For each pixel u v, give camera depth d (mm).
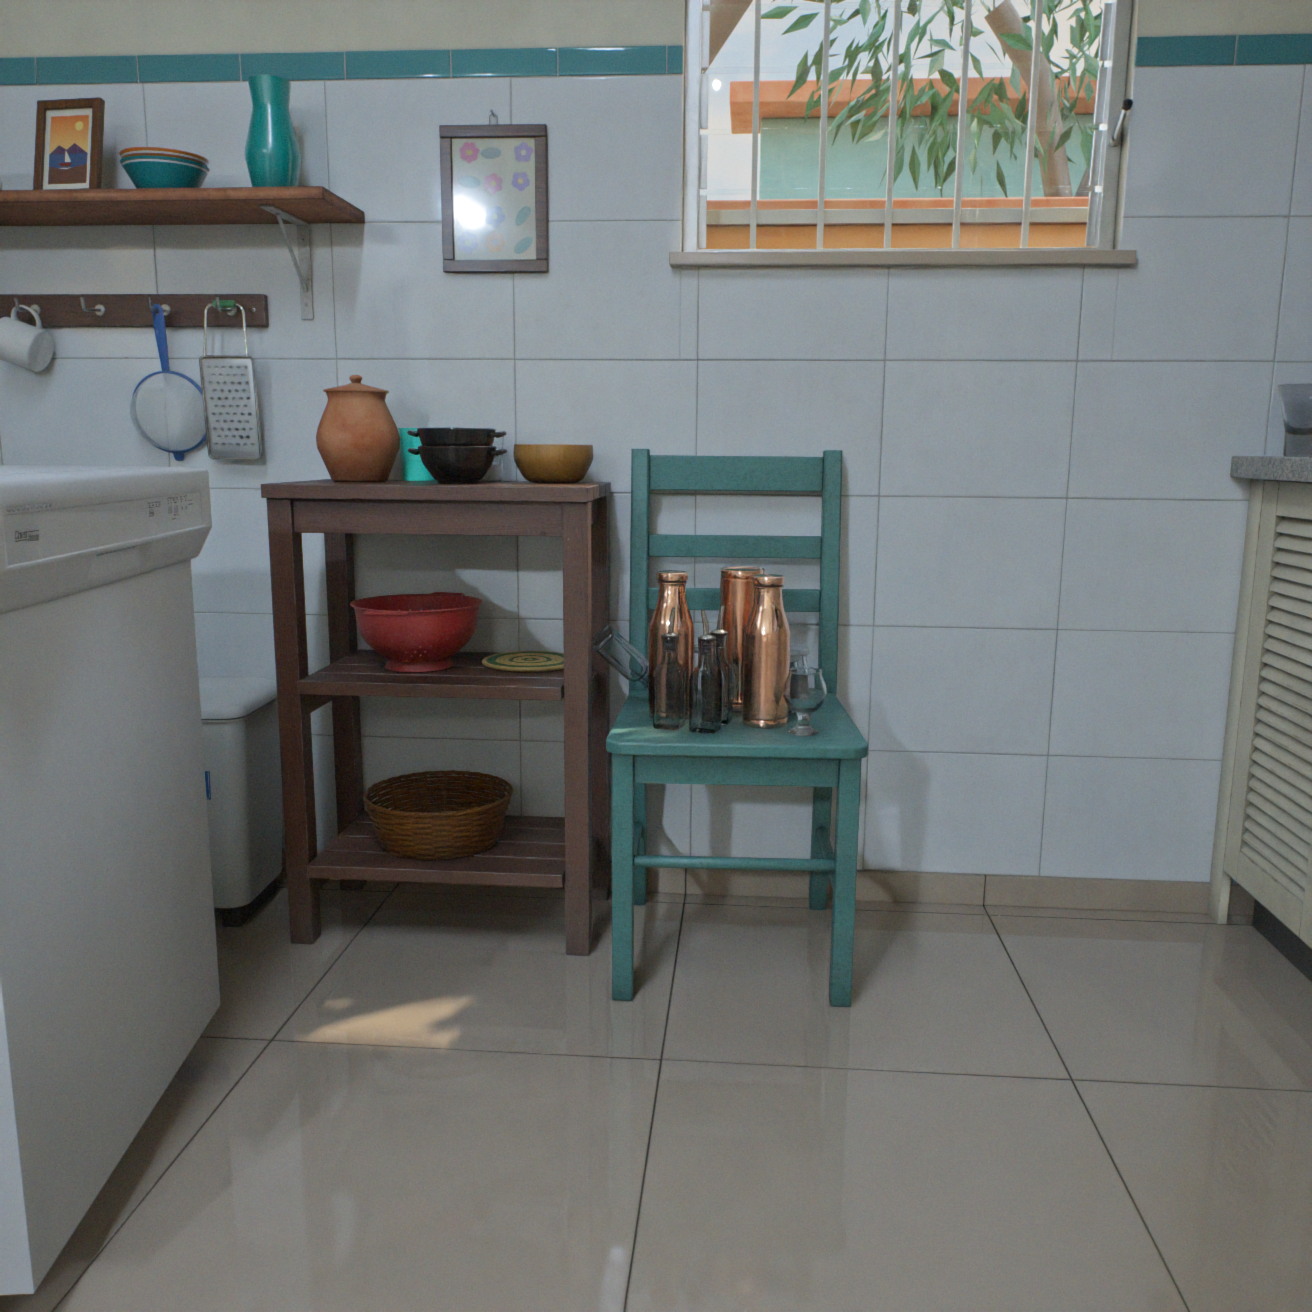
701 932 2180
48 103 2084
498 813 2132
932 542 2203
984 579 2208
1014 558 2197
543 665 2111
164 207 2042
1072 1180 1449
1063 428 2146
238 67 2143
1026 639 2223
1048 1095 1639
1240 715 2153
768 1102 1615
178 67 2151
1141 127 2040
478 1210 1382
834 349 2151
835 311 2139
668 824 2350
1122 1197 1416
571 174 2131
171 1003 1534
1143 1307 1235
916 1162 1482
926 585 2219
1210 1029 1829
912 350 2141
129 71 2160
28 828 1140
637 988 1952
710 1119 1573
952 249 2145
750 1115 1583
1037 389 2136
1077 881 2295
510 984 1962
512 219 2145
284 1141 1515
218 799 2111
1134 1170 1469
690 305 2158
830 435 2181
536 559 2270
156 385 2186
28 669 1141
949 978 1998
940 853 2316
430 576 2294
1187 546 2167
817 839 2247
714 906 2304
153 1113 1576
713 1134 1538
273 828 2285
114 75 2163
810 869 1857
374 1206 1388
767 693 1882
